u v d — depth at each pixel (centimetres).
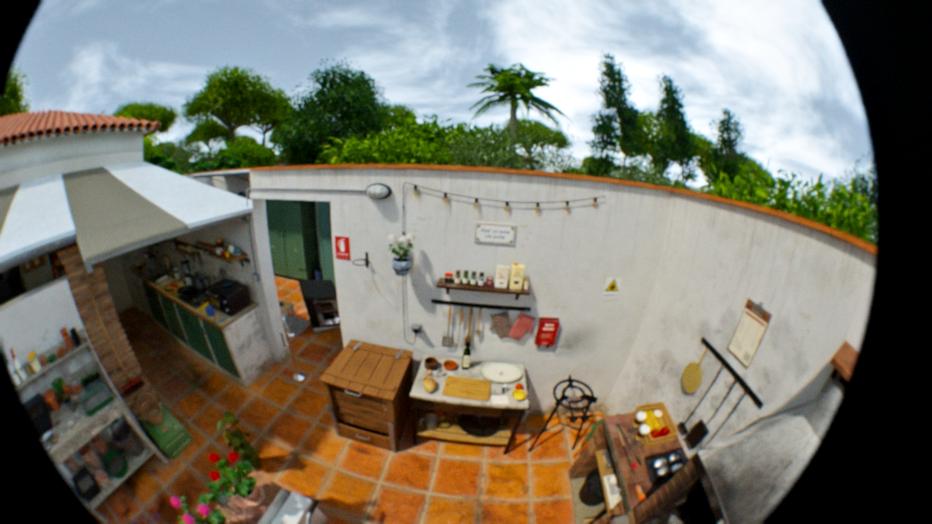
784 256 47.0
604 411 203.1
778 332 41.3
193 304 229.8
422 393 179.7
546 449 178.4
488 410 169.1
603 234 180.2
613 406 189.8
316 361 300.6
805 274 30.4
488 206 194.2
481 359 221.8
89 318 84.9
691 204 134.6
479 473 162.0
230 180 580.6
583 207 179.8
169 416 127.7
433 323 222.9
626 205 171.9
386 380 187.3
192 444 125.5
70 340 53.4
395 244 214.5
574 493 121.6
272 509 76.5
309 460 160.2
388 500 133.7
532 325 206.0
